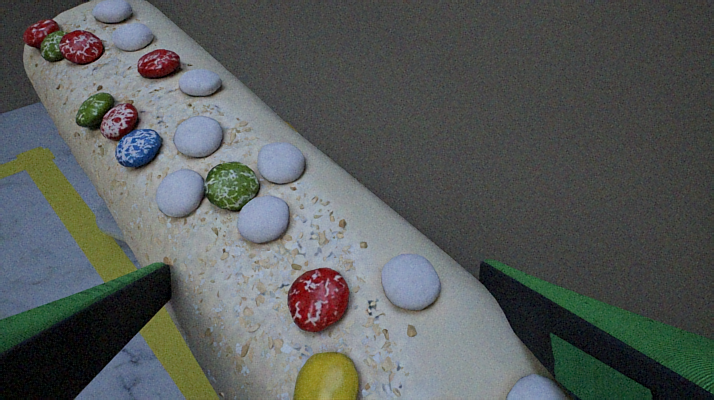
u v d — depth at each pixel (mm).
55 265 451
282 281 87
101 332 66
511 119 266
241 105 125
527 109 254
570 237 283
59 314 59
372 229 94
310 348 78
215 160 107
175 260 96
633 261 259
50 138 614
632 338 52
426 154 342
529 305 75
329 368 72
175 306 96
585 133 236
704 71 183
